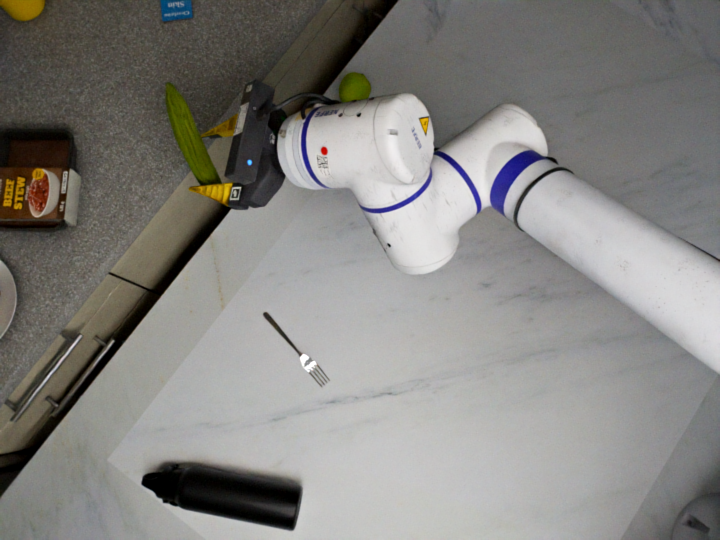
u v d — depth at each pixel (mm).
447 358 1111
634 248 543
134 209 994
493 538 1048
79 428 1082
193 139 819
